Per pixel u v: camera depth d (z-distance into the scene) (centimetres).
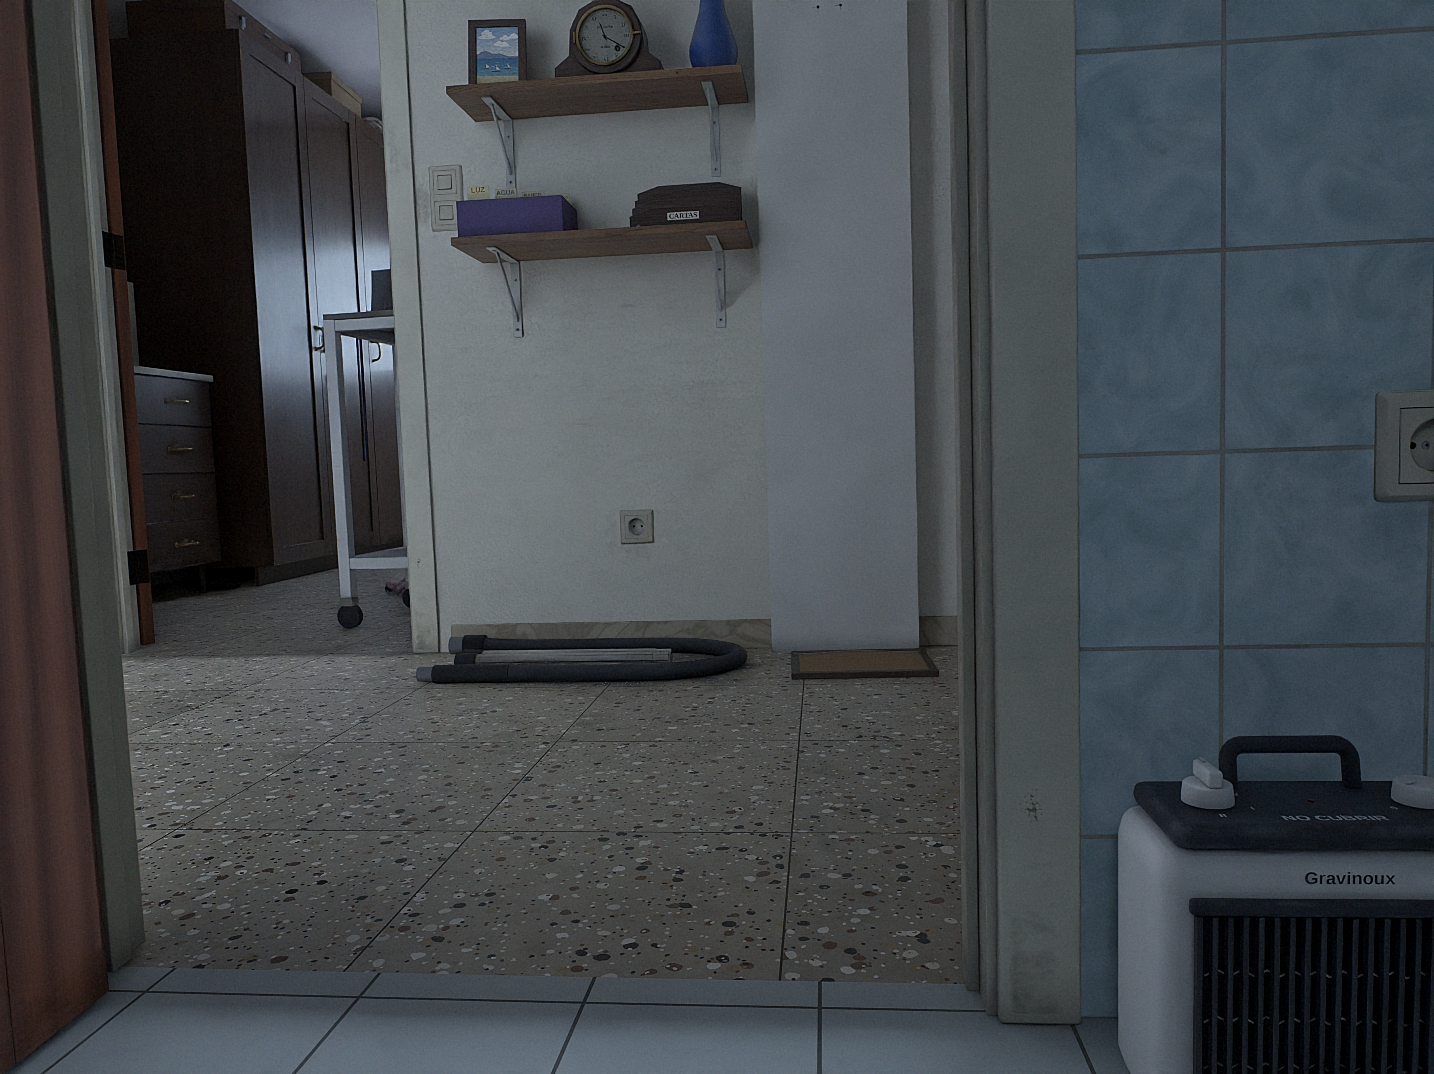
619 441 242.5
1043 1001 79.9
